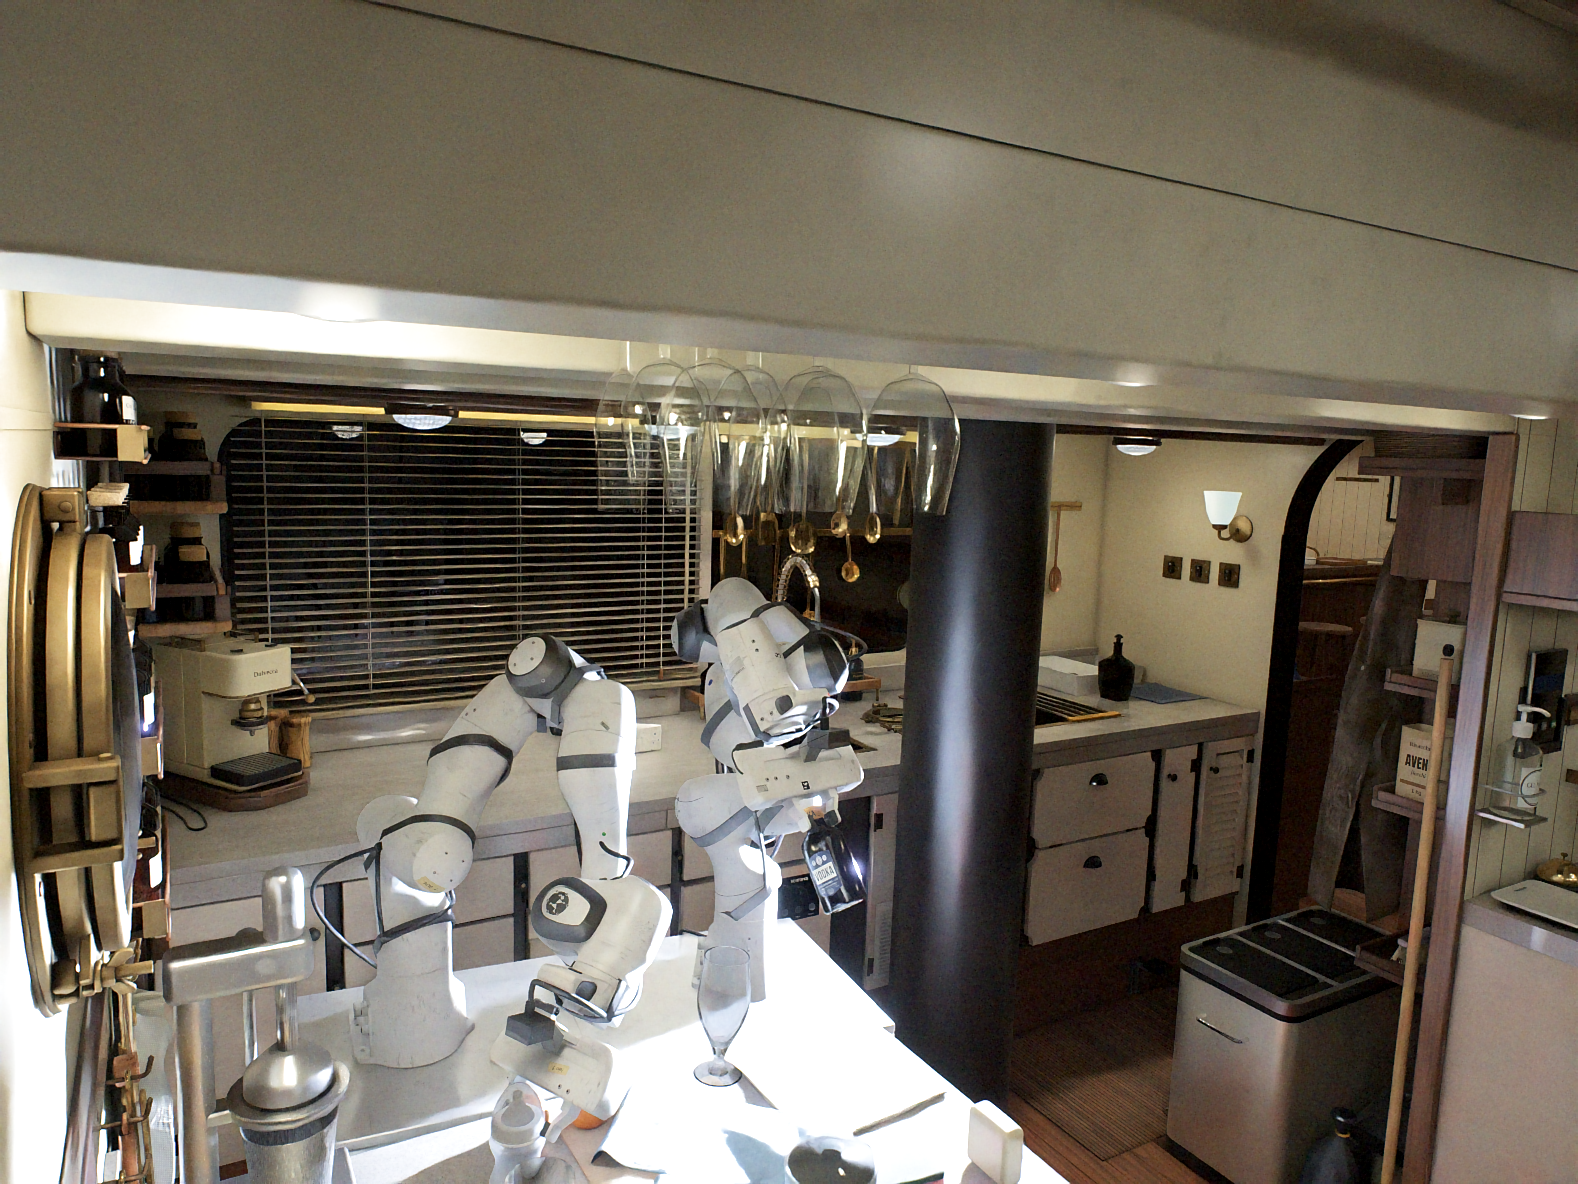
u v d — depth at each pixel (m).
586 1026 1.764
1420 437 2.365
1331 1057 2.501
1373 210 0.898
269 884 1.164
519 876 2.376
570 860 2.413
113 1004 1.426
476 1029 1.745
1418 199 0.927
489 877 2.323
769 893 1.846
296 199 0.499
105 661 0.736
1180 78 0.769
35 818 0.690
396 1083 1.592
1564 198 1.044
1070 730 3.249
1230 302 0.826
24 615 0.692
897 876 2.567
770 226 0.622
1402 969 2.370
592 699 1.601
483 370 1.112
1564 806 2.217
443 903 1.678
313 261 0.506
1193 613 3.809
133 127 0.464
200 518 2.619
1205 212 0.799
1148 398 1.469
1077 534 4.100
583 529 6.701
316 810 2.350
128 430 1.039
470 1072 1.626
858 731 3.159
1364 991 2.529
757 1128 1.421
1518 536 1.949
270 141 0.491
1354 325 0.906
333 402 2.604
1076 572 4.123
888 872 2.880
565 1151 1.375
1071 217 0.735
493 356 1.022
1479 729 2.002
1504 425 1.929
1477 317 0.996
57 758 0.704
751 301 0.622
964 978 2.472
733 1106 1.470
